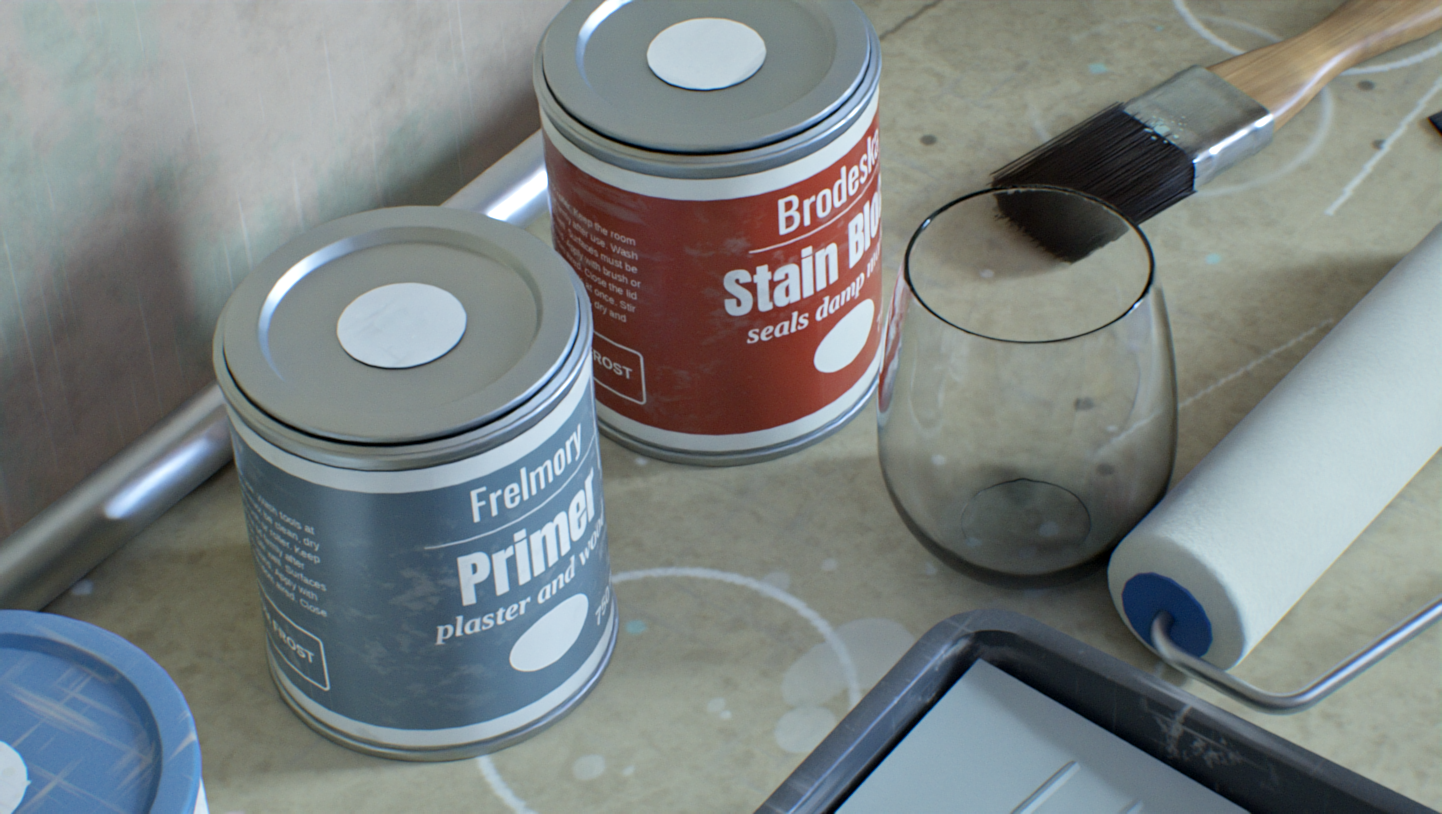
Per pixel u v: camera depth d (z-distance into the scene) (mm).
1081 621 1079
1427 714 1044
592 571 1044
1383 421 1076
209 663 1082
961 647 991
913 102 1272
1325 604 1079
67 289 1150
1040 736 977
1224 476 1053
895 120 1265
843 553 1105
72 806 916
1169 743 972
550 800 1035
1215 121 1227
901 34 1303
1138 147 1219
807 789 949
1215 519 1039
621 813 1030
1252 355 1165
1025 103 1269
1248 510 1042
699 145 1056
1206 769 968
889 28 1306
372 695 1033
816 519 1117
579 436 1009
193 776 918
